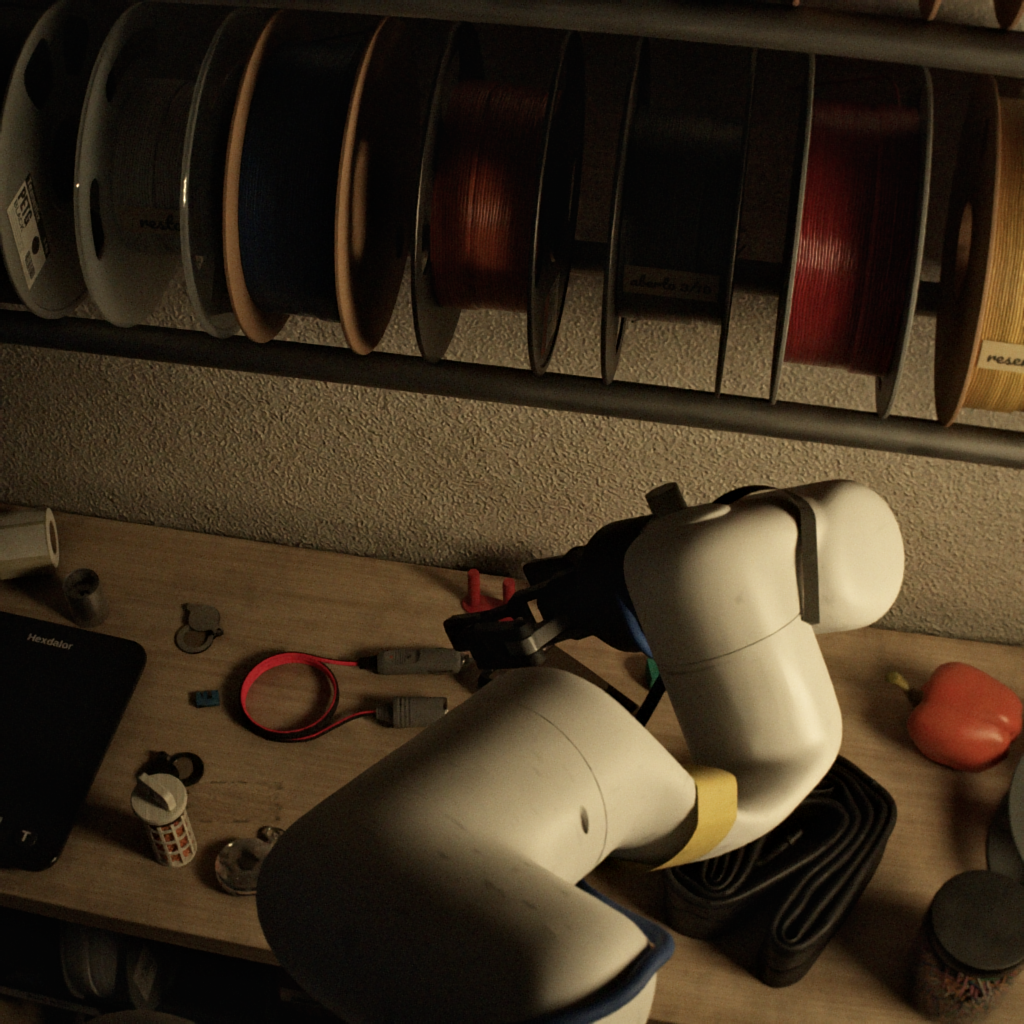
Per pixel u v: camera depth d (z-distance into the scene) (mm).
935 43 732
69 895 1213
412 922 539
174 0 822
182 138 945
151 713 1320
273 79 916
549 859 596
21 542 1389
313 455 1374
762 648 736
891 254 834
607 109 1048
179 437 1399
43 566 1402
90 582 1378
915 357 1134
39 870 1212
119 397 1379
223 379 1331
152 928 1197
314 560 1413
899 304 845
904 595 1322
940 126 991
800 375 1175
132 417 1395
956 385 865
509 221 893
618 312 929
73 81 1006
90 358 1352
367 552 1453
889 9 941
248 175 906
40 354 1363
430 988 529
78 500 1502
